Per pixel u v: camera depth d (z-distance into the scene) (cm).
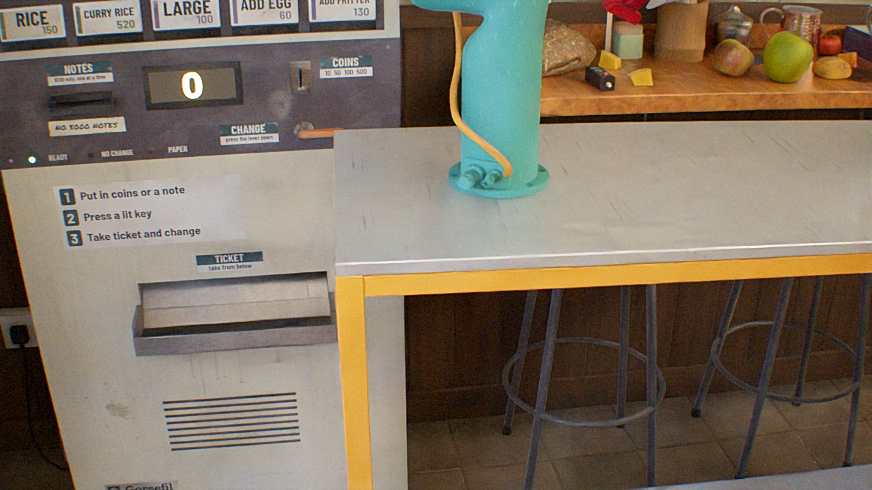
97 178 149.4
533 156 117.9
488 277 103.0
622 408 222.0
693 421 227.2
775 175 124.6
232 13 140.3
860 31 190.4
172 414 171.8
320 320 164.9
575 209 113.6
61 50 139.2
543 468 211.6
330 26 144.2
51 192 149.1
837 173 125.7
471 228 108.5
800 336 235.8
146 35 140.3
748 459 202.5
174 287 164.2
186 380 169.0
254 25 142.4
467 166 117.1
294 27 143.4
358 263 100.5
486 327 219.2
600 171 125.1
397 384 176.5
